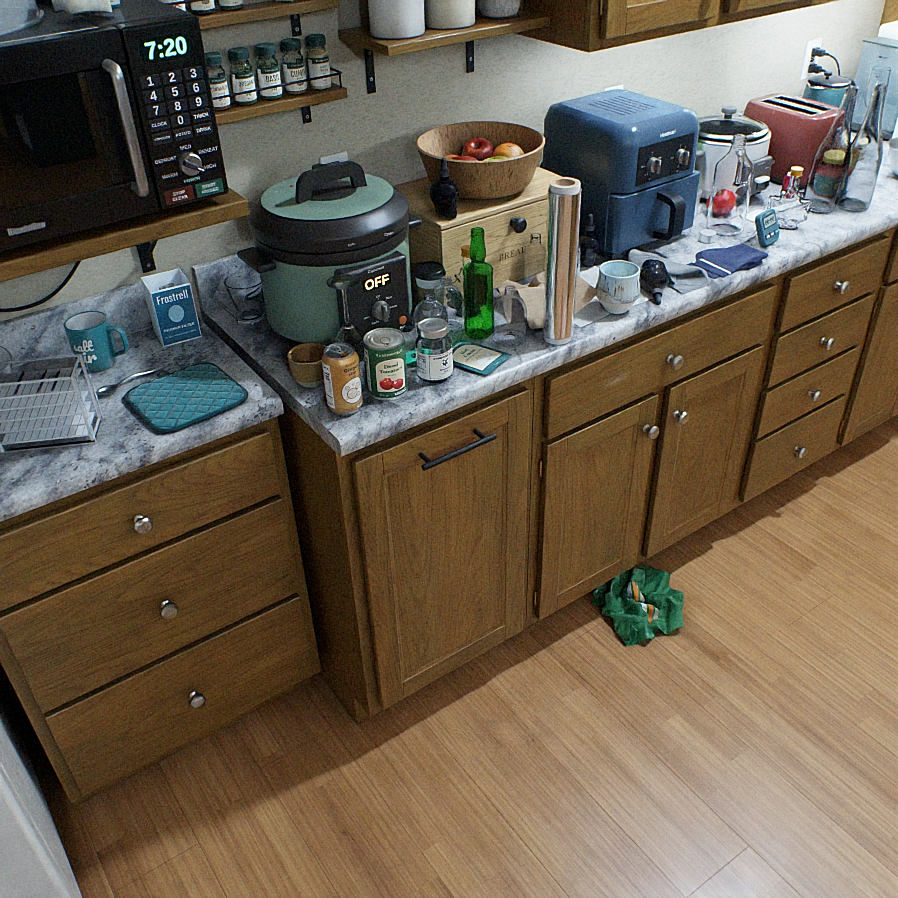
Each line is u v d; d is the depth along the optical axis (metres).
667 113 2.013
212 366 1.764
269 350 1.828
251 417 1.664
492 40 2.095
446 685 2.268
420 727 2.169
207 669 1.917
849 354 2.522
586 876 1.859
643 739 2.122
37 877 1.464
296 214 1.649
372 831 1.955
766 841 1.907
